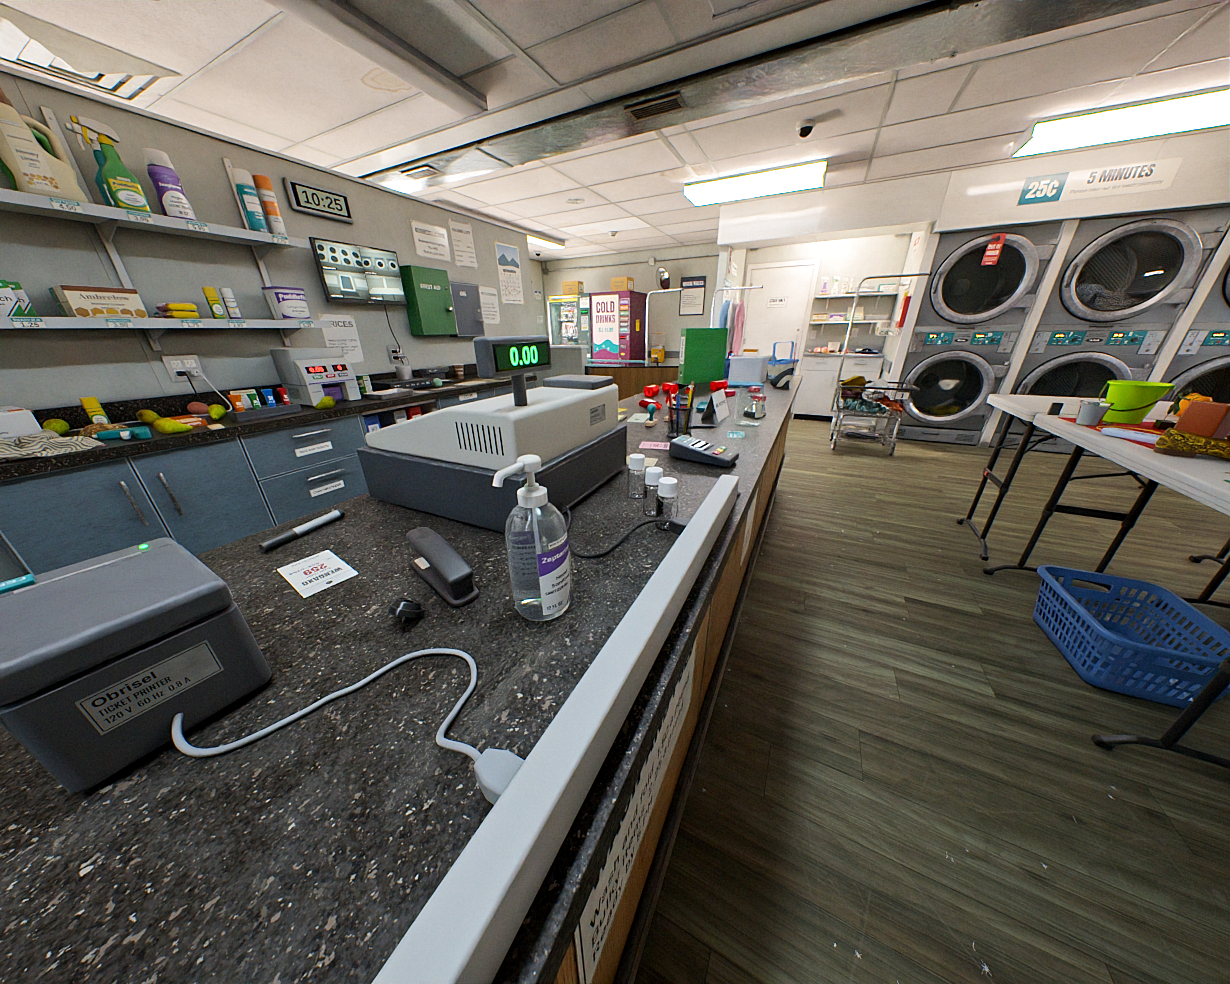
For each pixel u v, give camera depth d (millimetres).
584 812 273
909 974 791
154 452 1371
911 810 1058
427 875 242
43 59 1615
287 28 1511
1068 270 3434
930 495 3012
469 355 3167
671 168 3324
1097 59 2022
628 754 309
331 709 350
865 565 2143
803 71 1743
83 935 220
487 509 636
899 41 1573
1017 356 3785
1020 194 3326
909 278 4329
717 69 1772
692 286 6573
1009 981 781
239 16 1451
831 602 1860
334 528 675
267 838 261
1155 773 1136
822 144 2924
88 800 284
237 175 1654
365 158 2615
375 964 208
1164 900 887
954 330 3935
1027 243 3473
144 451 1331
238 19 1465
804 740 1241
